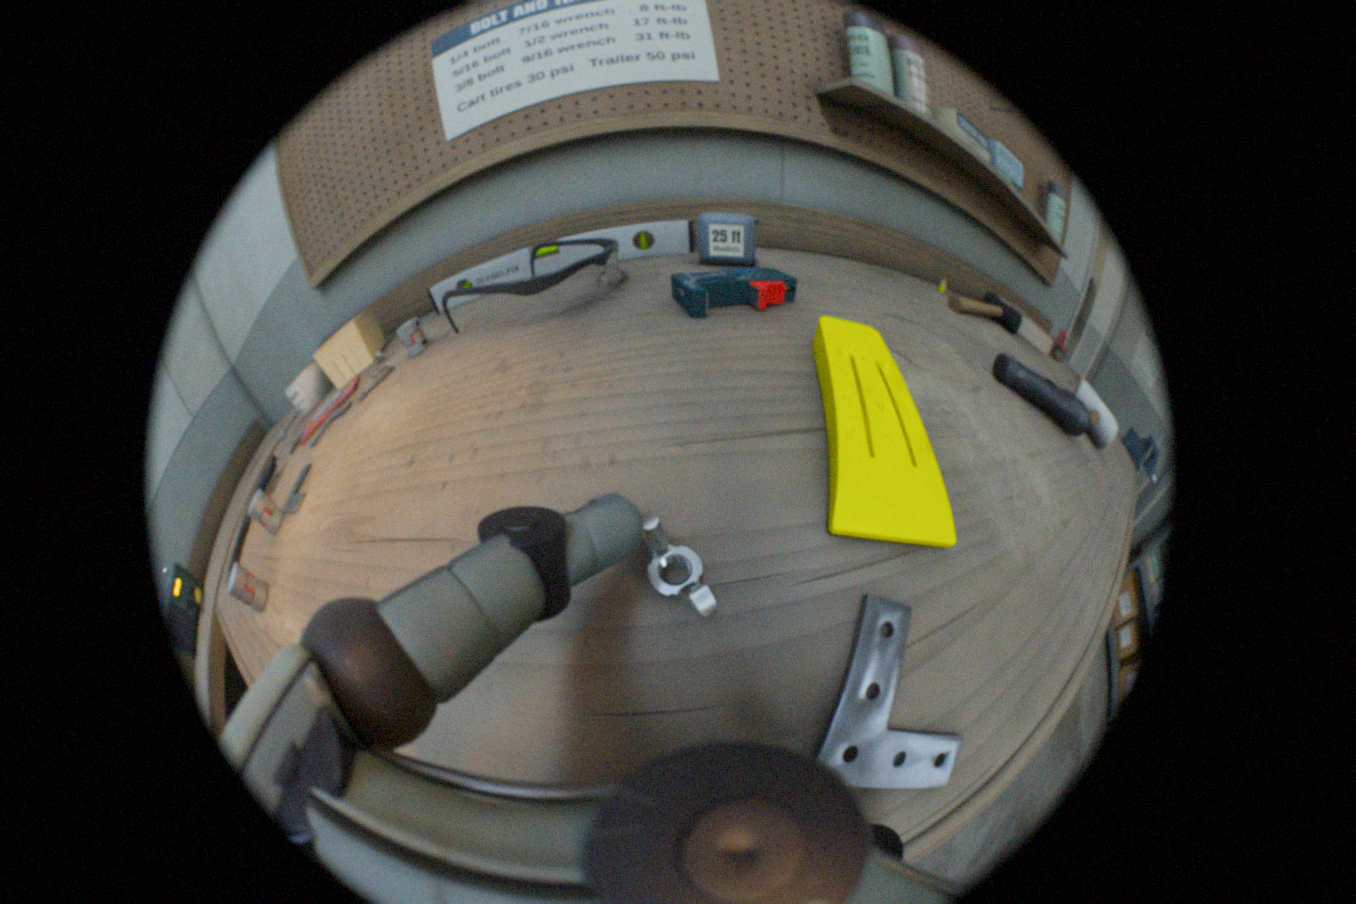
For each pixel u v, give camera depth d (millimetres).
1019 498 83
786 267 303
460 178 223
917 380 145
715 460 117
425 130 119
